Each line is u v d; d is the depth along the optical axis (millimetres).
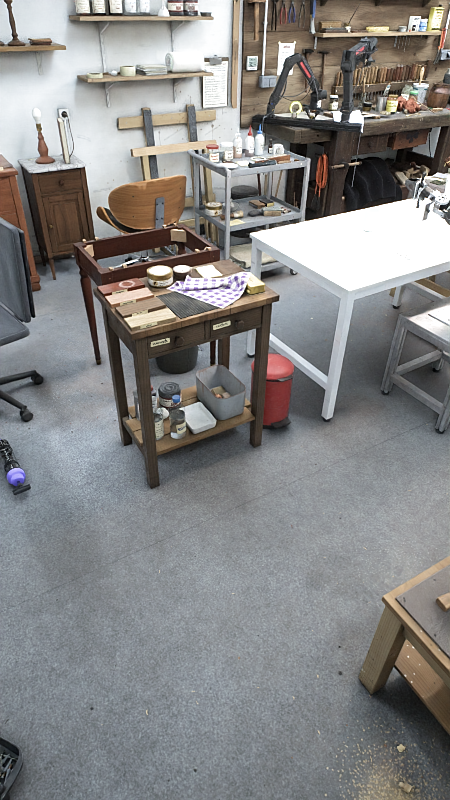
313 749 1482
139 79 3492
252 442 2445
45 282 3785
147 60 3665
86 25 3375
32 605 1811
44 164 3448
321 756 1468
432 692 1484
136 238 2679
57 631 1740
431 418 2647
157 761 1452
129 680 1620
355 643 1725
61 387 2798
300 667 1661
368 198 4491
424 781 1426
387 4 4322
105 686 1605
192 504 2178
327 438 2515
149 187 3170
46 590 1857
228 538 2046
